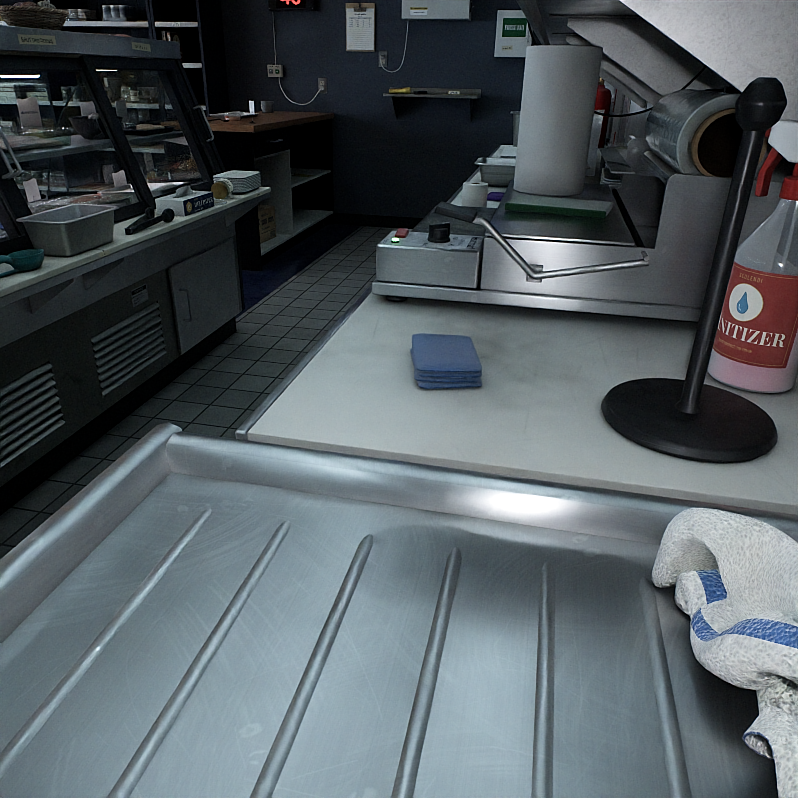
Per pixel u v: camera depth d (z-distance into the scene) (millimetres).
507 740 325
